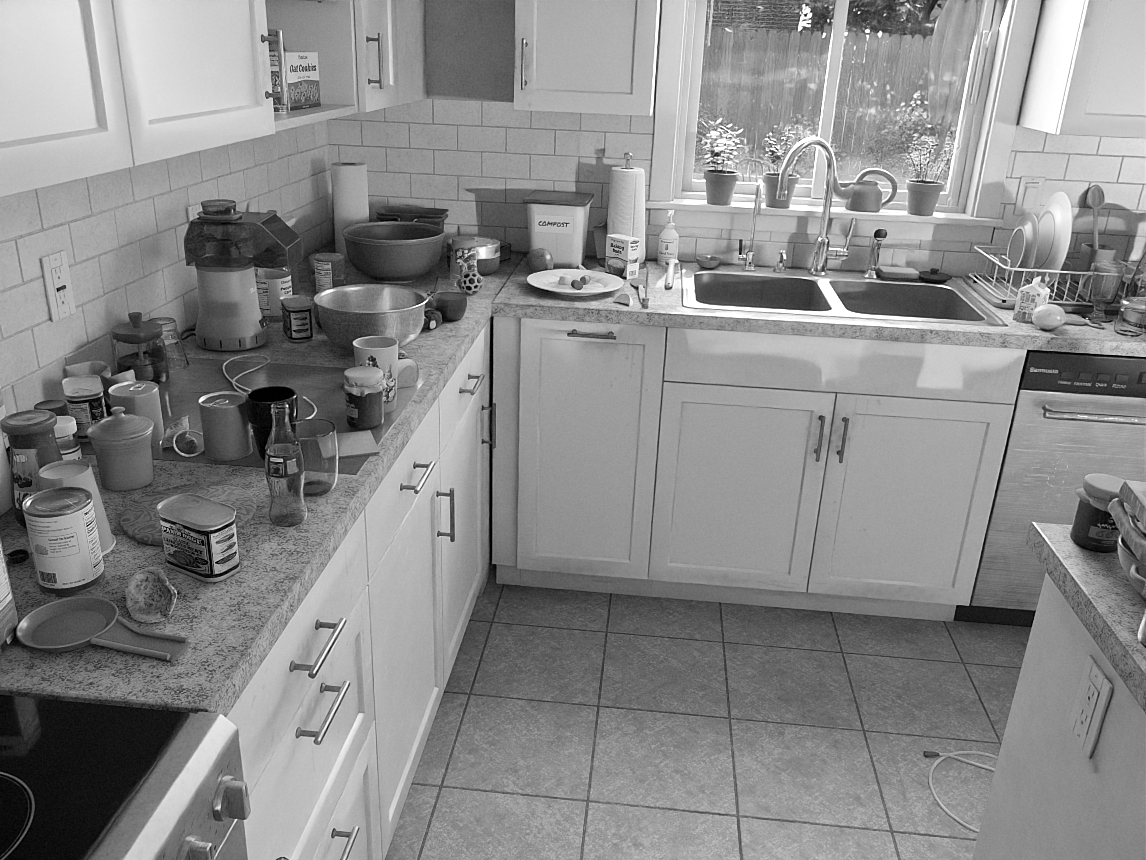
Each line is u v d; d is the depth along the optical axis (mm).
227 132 1620
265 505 1400
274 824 1238
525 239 3073
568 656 2620
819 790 2183
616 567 2780
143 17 1354
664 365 2558
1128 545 1287
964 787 2209
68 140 1191
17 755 905
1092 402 2459
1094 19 2405
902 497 2620
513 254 3062
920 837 2064
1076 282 2913
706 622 2798
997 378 2462
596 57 2559
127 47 1305
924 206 2884
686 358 2523
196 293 2223
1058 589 1335
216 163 2276
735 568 2752
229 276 1998
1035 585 2669
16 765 893
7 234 1564
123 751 915
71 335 1756
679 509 2699
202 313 2035
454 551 2327
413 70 2769
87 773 887
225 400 1536
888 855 2014
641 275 2854
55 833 821
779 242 3001
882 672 2605
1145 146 2794
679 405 2574
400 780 1926
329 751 1448
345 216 2835
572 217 2828
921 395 2499
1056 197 2706
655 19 2502
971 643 2748
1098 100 2480
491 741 2294
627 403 2595
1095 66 2449
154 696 995
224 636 1097
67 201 1716
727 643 2704
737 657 2645
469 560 2545
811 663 2631
